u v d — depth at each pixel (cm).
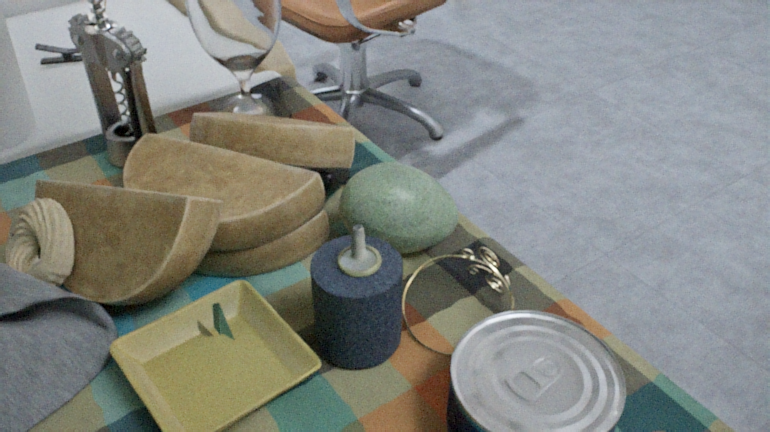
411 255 48.5
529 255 183.3
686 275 178.0
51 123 71.2
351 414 38.6
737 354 158.5
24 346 40.0
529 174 210.7
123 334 42.9
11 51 65.3
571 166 214.0
